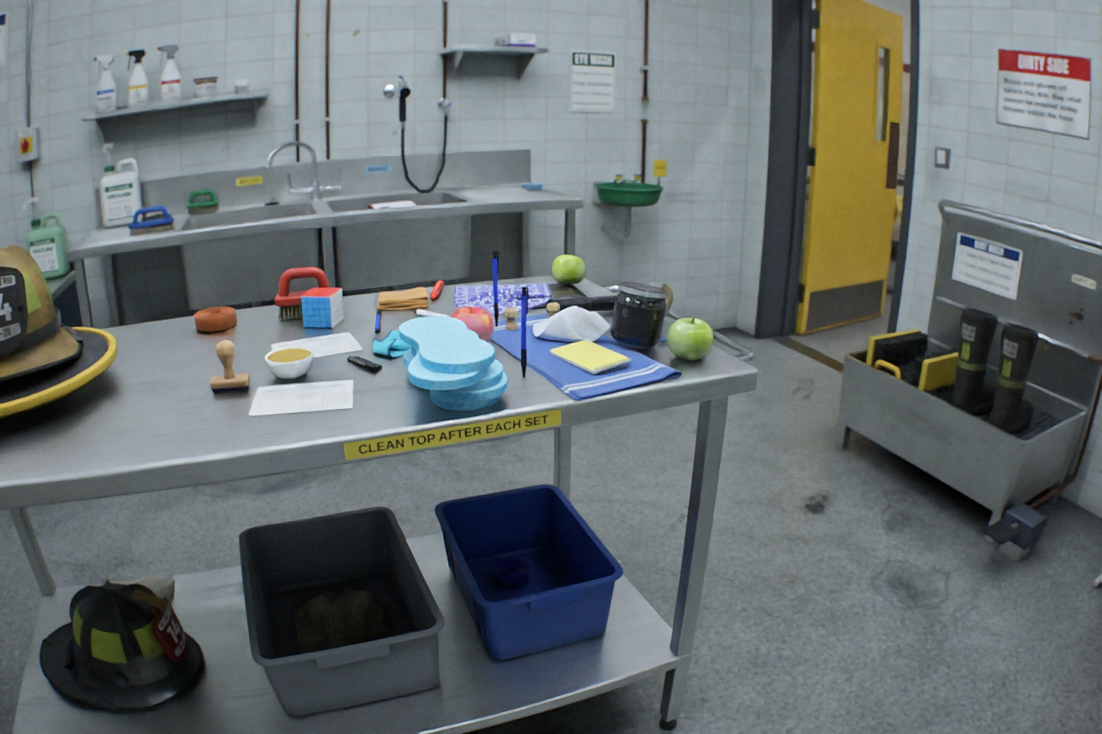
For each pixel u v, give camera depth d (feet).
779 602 6.058
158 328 4.194
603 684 4.146
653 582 6.419
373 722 3.726
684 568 4.177
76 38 7.516
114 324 8.945
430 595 4.136
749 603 6.071
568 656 4.389
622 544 7.023
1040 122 7.027
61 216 8.278
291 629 4.440
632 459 8.758
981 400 7.278
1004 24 7.134
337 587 4.944
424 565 5.306
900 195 23.620
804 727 4.574
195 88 8.153
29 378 2.888
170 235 7.420
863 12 11.988
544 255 11.811
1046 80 6.771
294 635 4.384
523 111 10.837
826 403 10.409
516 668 4.268
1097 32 5.852
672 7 11.232
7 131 7.446
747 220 13.158
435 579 5.145
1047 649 4.912
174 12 8.081
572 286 5.159
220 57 8.631
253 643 3.558
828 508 7.580
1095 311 6.626
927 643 5.301
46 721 3.119
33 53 7.255
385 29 9.518
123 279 9.018
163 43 8.175
